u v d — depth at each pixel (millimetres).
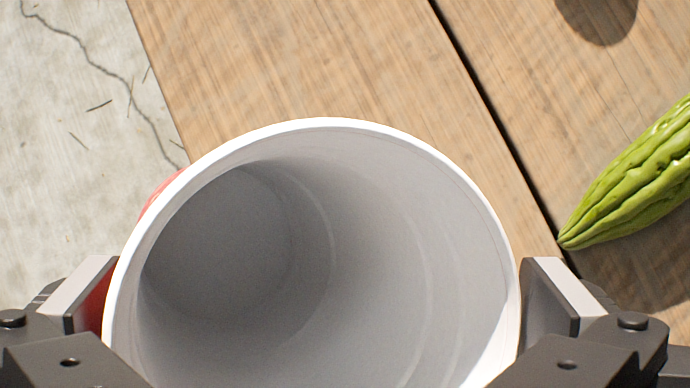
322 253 235
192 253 245
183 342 221
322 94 394
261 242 252
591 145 365
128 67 1380
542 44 376
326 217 226
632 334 115
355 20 396
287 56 400
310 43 399
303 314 234
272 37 403
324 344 216
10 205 1388
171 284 244
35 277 1357
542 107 372
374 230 199
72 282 140
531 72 375
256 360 224
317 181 208
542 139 370
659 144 327
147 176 1341
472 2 386
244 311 253
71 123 1386
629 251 354
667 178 323
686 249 349
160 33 416
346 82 392
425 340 182
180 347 217
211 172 144
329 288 229
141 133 1355
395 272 195
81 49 1405
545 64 374
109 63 1389
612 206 334
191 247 245
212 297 249
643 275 351
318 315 228
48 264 1355
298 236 250
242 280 251
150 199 226
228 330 245
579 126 367
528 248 364
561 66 373
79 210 1358
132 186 1344
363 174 174
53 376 88
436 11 407
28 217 1377
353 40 395
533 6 380
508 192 369
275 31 403
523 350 158
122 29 1394
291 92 397
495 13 383
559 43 374
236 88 403
